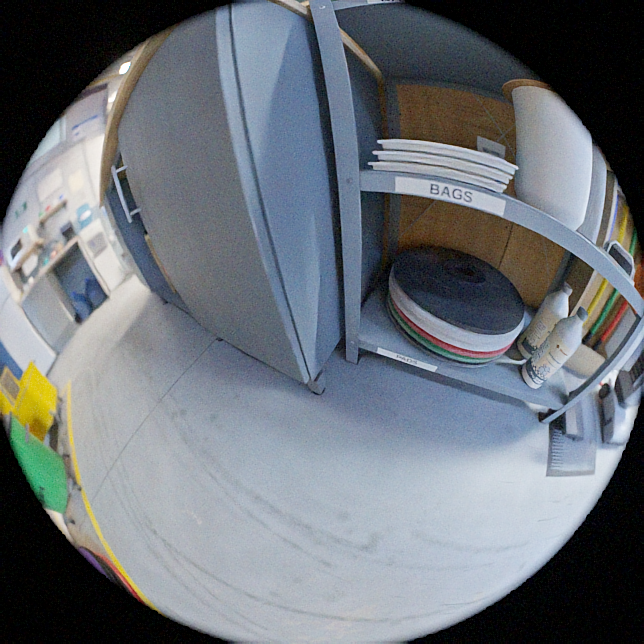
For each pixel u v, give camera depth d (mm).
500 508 176
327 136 215
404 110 323
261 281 241
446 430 384
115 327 941
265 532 258
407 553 182
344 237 317
